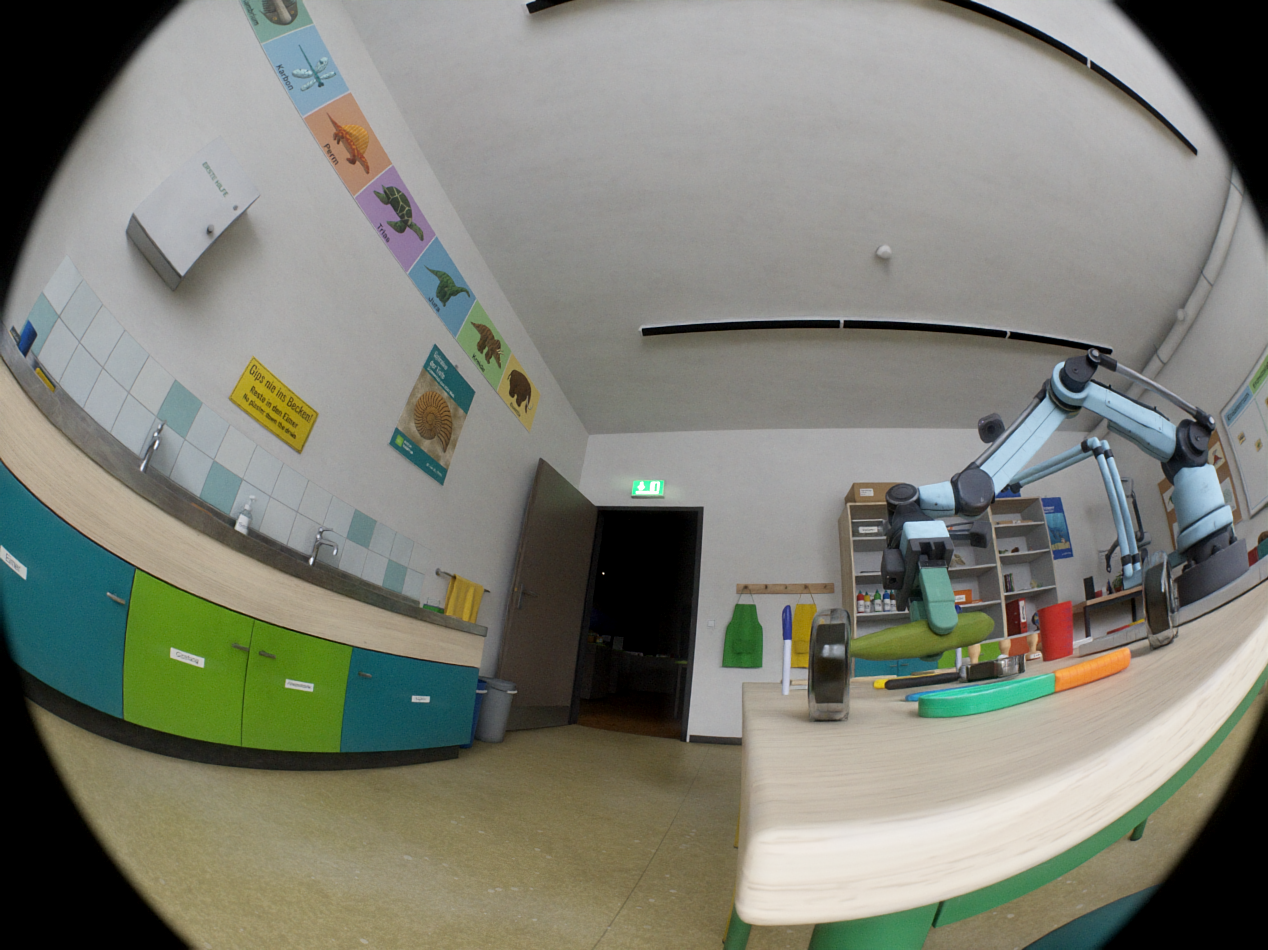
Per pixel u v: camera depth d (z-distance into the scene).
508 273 2.667
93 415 0.375
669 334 3.123
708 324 2.906
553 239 2.400
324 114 1.002
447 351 2.279
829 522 3.551
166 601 0.458
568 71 1.381
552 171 1.948
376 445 1.763
